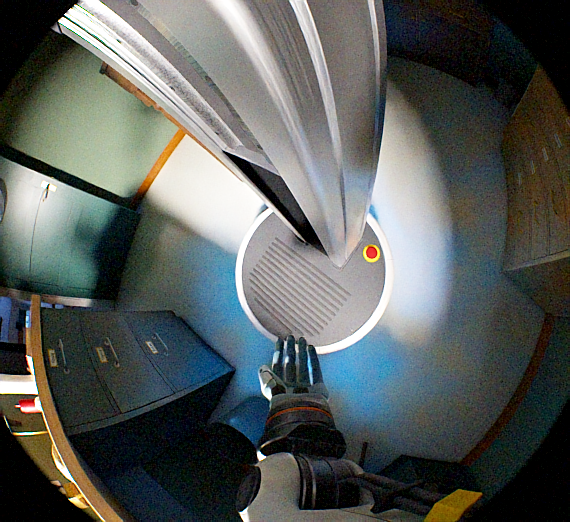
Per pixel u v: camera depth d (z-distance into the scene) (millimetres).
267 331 559
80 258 977
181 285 1071
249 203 987
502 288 435
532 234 238
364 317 469
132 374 405
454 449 288
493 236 492
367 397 608
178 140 1437
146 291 1220
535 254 213
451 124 622
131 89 299
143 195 1499
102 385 277
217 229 1035
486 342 428
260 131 74
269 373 205
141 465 303
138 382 394
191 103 95
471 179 567
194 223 1119
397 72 793
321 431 89
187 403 509
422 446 403
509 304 396
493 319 434
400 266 674
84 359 294
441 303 576
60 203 667
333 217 158
